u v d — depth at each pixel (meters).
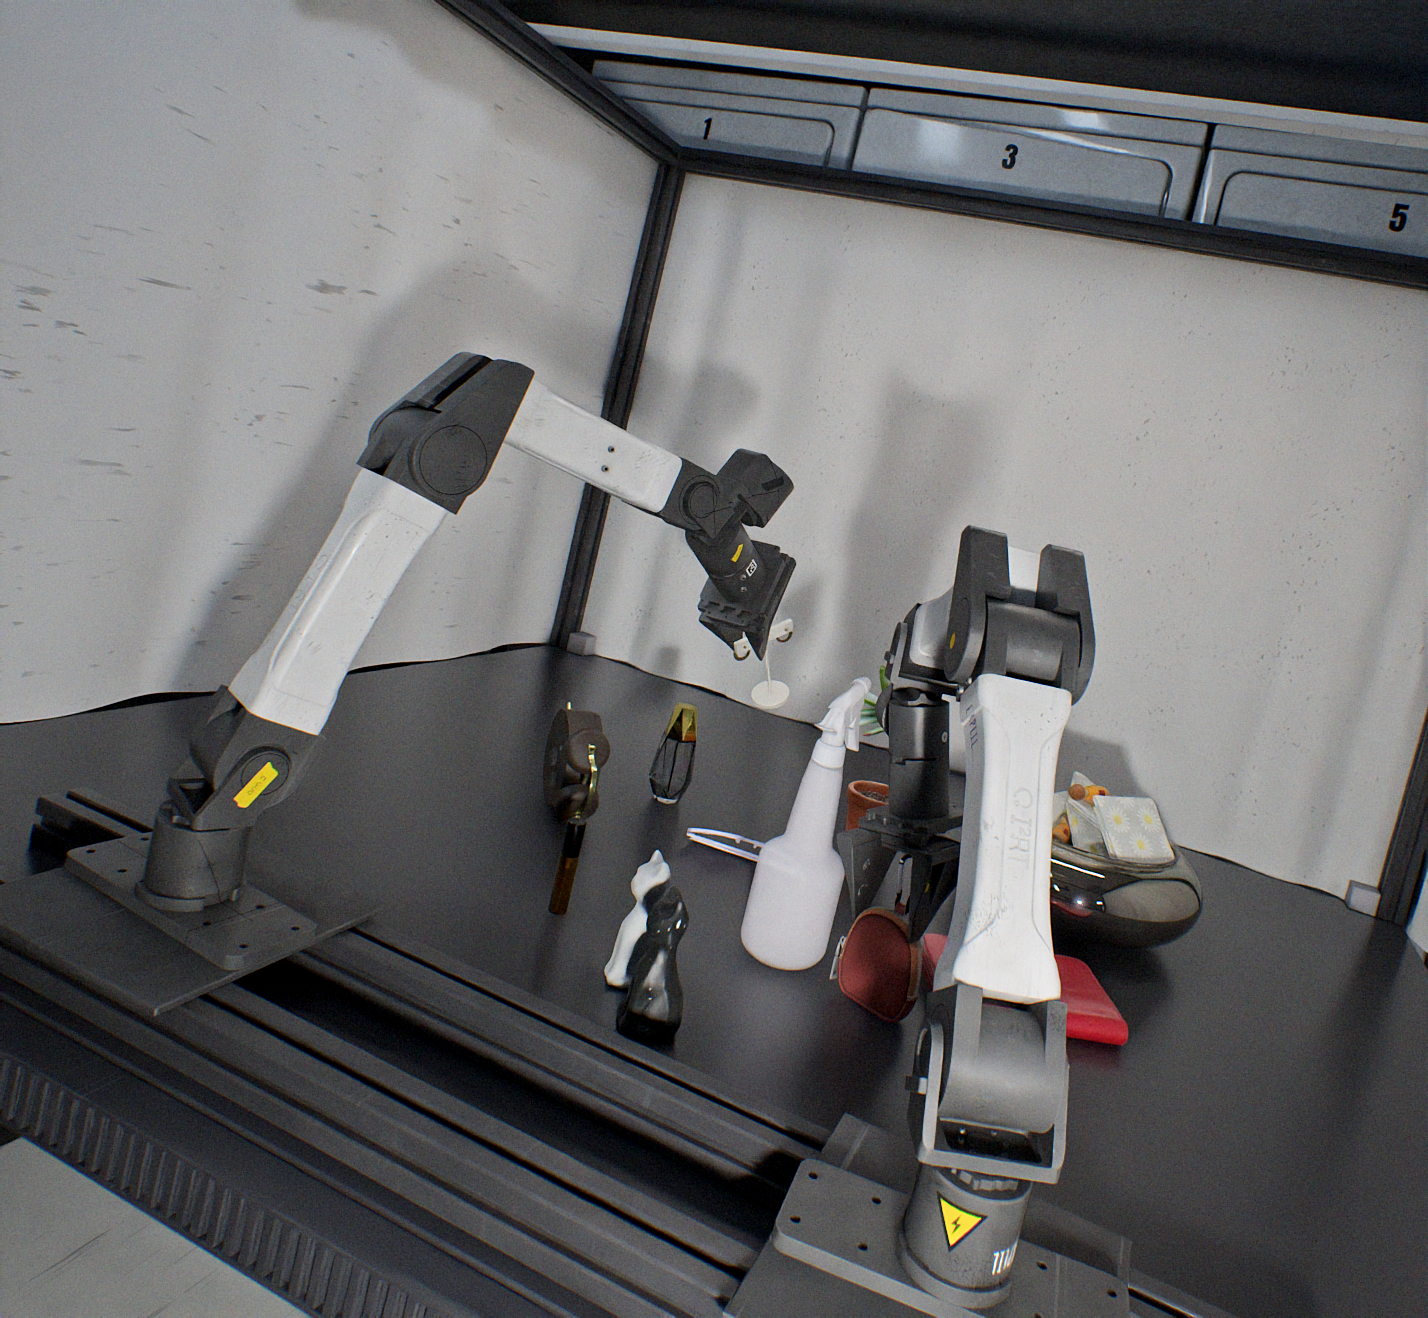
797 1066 0.825
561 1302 0.556
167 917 0.720
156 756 1.100
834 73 1.406
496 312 1.675
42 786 0.976
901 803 0.952
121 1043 0.668
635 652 2.031
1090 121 1.971
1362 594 1.621
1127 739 1.744
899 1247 0.570
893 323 1.880
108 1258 1.084
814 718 1.915
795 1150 0.662
